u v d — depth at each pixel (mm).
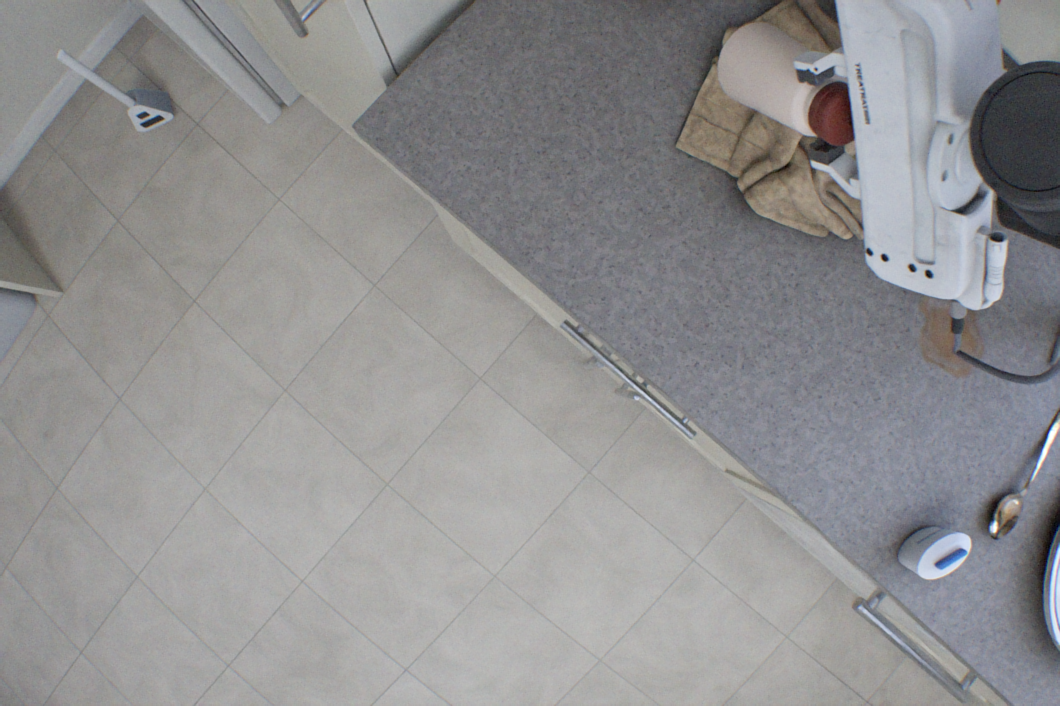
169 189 1608
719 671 1536
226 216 1603
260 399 1576
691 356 672
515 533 1558
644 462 1567
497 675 1537
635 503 1562
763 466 665
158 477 1565
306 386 1578
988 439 666
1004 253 322
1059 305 675
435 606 1547
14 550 1551
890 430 667
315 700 1531
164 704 1527
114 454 1568
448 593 1549
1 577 1545
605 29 693
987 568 657
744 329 674
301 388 1578
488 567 1553
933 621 654
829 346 672
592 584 1550
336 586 1550
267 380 1579
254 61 1328
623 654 1540
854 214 656
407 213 1602
